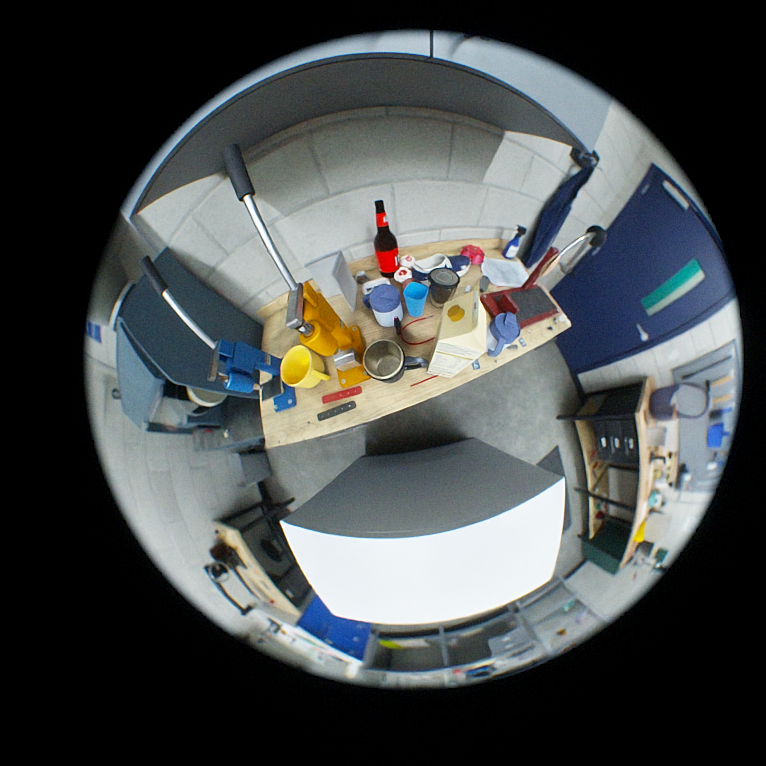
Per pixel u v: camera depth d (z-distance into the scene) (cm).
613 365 70.3
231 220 12.8
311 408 36.3
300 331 19.0
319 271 38.8
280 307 48.3
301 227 28.5
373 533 23.6
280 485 90.3
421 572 16.8
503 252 57.5
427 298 48.2
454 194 33.9
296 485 92.8
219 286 24.3
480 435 112.1
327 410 36.0
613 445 45.3
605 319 70.2
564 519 65.3
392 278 52.0
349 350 35.3
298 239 31.4
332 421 35.3
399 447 110.5
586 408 92.4
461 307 18.5
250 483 62.9
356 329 42.6
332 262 38.0
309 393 37.8
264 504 66.5
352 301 45.1
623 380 60.0
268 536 47.9
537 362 133.1
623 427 39.3
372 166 20.3
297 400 37.0
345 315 46.5
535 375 128.4
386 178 24.9
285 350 42.6
